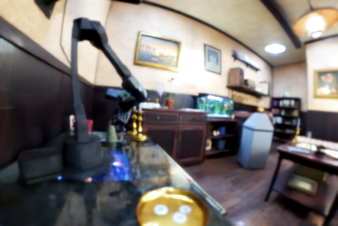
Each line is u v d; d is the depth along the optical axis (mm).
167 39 1727
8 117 203
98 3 860
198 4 1533
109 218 160
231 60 2342
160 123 1405
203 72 2073
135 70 1640
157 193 234
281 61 2704
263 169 1423
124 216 172
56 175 218
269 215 623
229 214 731
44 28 305
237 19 1686
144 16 1581
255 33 1925
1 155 170
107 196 216
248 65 2610
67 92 663
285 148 758
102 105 1511
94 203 186
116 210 183
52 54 399
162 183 297
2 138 179
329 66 1170
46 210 127
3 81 176
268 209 688
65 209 147
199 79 2051
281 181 833
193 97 2011
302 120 2346
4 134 187
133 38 1571
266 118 1389
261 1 1032
